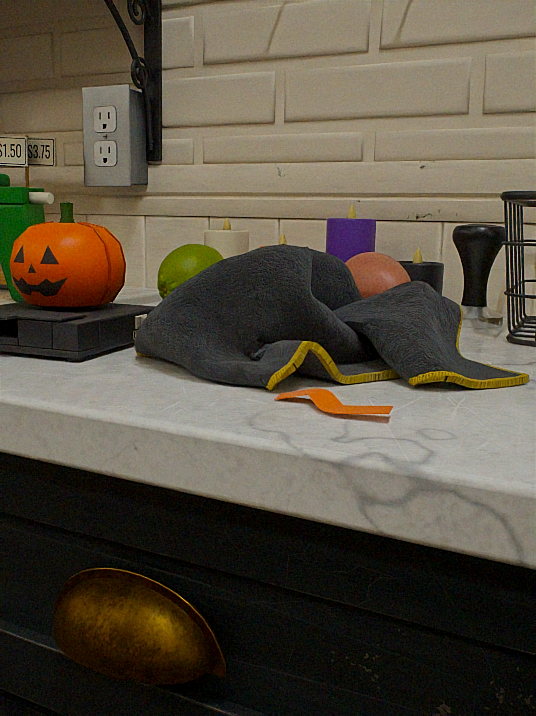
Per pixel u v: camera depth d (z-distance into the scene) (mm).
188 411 316
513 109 676
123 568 344
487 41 680
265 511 304
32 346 421
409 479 251
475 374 381
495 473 245
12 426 335
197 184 836
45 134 936
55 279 441
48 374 383
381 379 385
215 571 330
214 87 811
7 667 395
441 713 290
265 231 810
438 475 247
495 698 279
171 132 851
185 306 380
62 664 374
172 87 835
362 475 259
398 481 253
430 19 696
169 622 322
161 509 329
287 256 385
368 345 415
